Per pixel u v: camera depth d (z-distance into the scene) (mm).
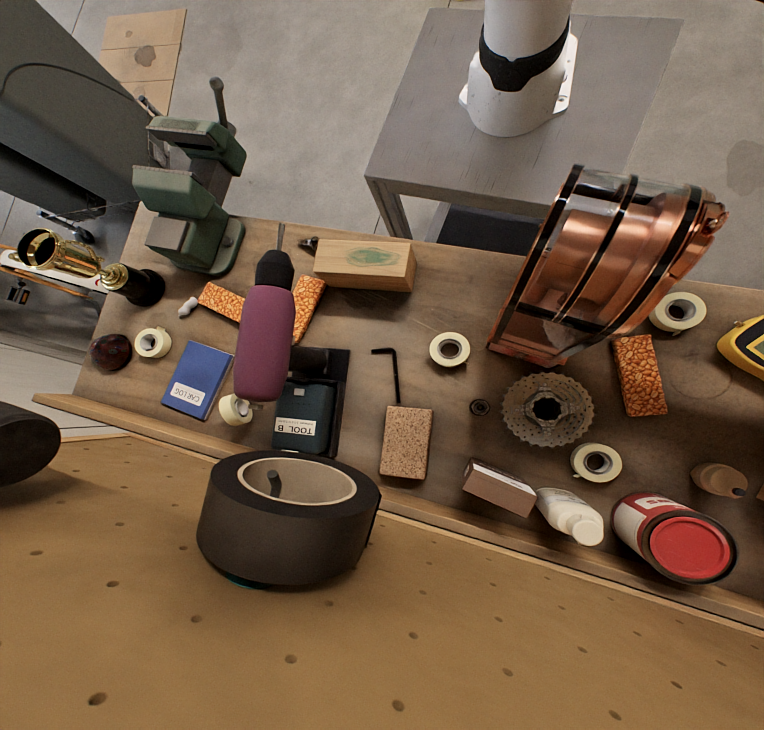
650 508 430
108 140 1341
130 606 190
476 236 1173
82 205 1559
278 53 1691
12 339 1504
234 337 631
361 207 1535
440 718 168
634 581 429
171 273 669
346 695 167
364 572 279
